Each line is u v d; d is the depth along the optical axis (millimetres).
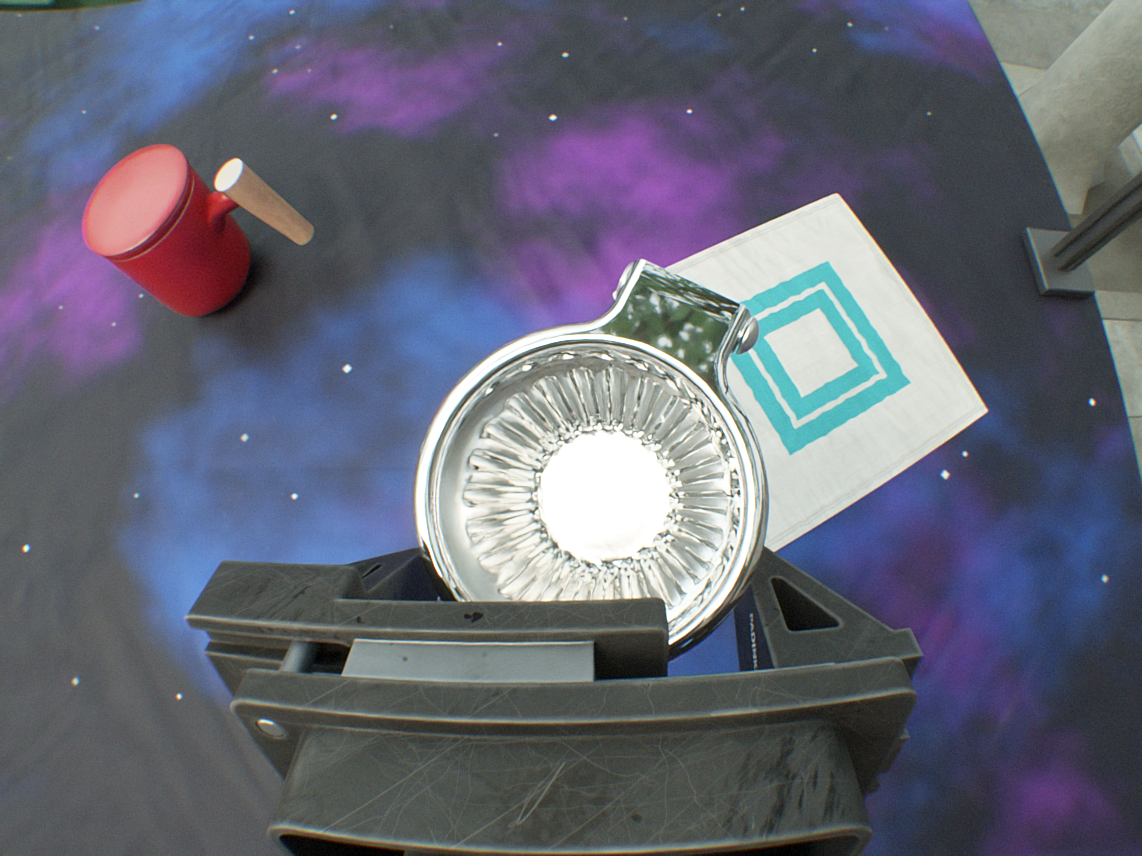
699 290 137
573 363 153
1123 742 324
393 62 498
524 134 467
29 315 434
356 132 474
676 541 168
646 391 163
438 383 407
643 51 495
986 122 478
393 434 398
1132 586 355
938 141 468
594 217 443
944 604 359
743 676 83
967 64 501
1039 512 374
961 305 421
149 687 347
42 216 467
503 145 464
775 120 471
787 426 395
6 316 435
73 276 444
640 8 514
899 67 495
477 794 72
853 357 408
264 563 109
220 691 348
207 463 393
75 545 375
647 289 138
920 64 498
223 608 98
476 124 472
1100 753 323
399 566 134
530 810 70
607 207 445
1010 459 386
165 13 549
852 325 415
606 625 94
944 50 506
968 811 317
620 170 455
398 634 95
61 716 338
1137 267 1439
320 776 74
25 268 450
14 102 516
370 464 392
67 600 363
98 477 390
